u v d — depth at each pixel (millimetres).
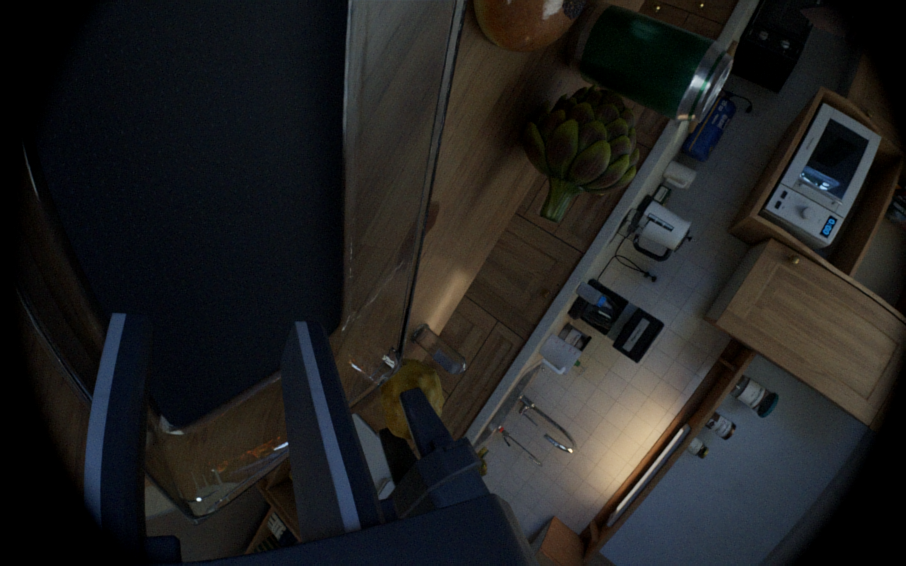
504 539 68
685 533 1690
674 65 271
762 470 1593
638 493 1671
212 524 2075
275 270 200
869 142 1220
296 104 159
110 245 127
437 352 386
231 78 132
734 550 1588
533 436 2027
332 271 237
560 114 301
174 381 183
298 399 98
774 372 1623
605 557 1805
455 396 1613
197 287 167
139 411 69
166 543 57
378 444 1728
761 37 1421
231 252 173
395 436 388
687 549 1675
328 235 217
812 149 1311
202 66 122
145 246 139
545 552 1646
